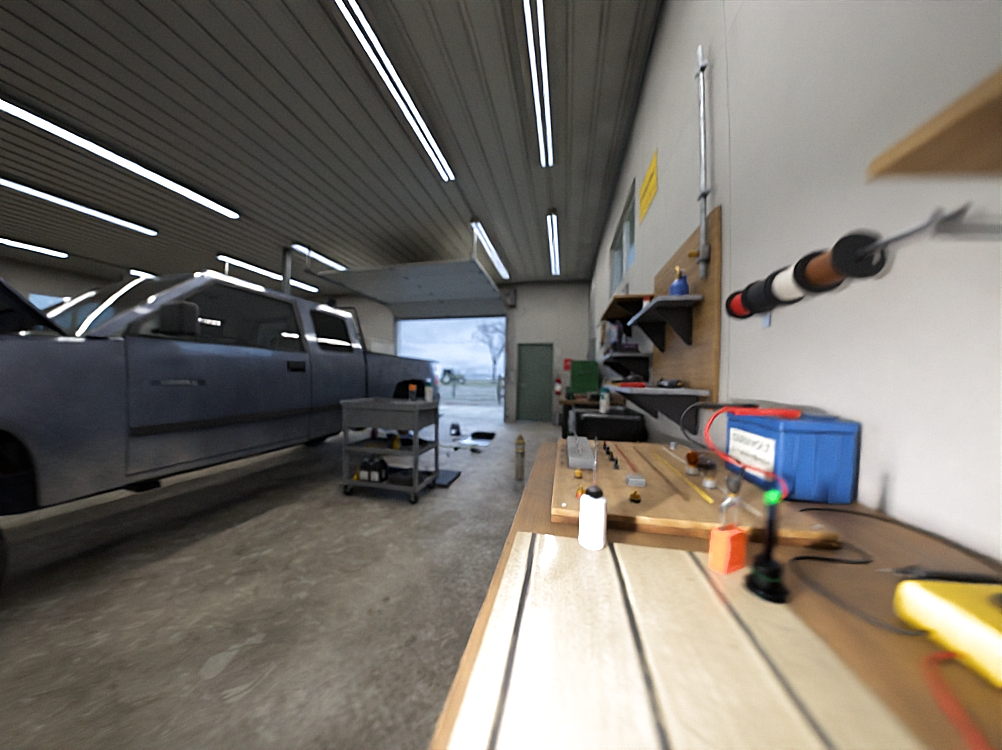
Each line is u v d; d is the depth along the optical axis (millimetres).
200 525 2006
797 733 170
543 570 340
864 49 502
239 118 2530
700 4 1170
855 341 552
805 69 649
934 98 399
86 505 2178
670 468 672
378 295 6814
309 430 2487
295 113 2511
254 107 2426
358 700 935
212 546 1765
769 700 191
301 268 6381
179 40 1821
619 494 516
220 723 828
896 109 457
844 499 518
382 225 4549
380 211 4153
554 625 261
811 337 662
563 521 456
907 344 458
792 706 186
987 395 354
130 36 1763
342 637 1179
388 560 1717
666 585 314
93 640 1049
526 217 4291
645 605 285
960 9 349
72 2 1504
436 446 2831
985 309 356
